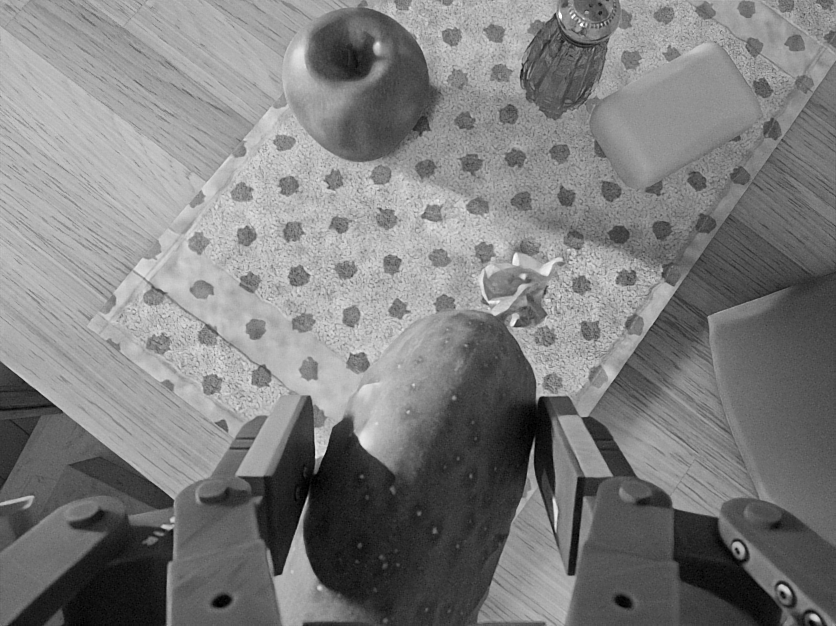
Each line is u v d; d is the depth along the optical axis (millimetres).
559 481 115
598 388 311
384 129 275
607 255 319
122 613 88
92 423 303
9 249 310
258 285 310
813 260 328
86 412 303
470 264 315
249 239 312
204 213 312
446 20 330
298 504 123
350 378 306
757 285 325
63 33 324
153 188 317
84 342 307
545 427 129
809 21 339
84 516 86
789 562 80
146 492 964
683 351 319
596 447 112
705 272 324
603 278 317
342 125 268
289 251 312
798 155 334
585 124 326
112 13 327
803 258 327
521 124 325
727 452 314
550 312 314
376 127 271
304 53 262
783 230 329
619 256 319
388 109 269
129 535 91
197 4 329
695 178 326
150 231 314
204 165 319
